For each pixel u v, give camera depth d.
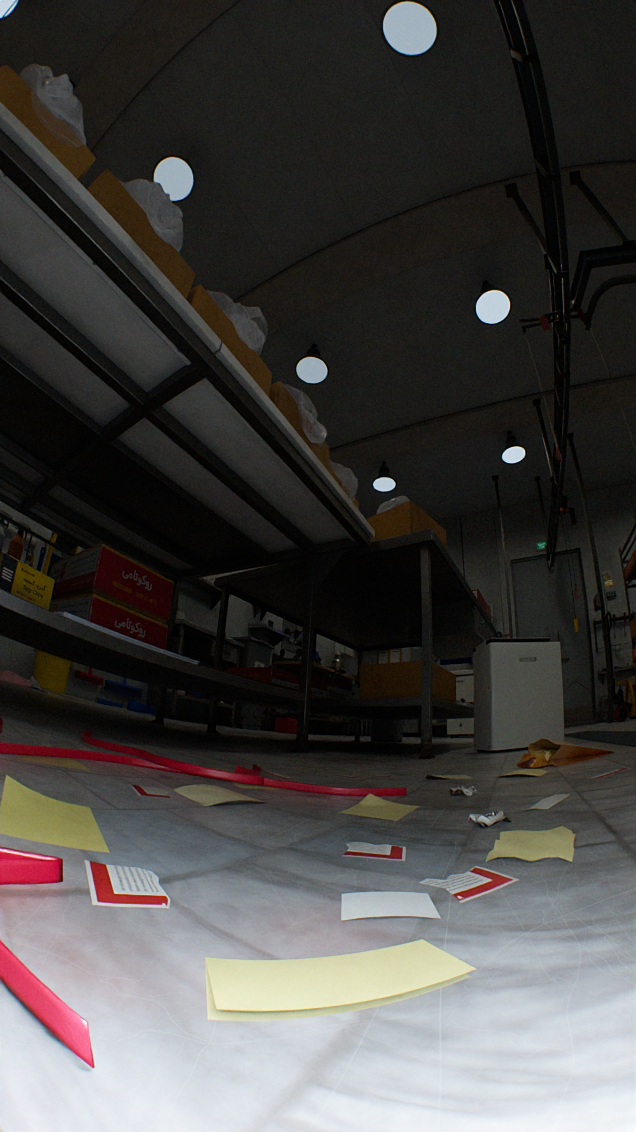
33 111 0.392
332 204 3.196
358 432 6.308
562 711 1.574
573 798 0.408
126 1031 0.060
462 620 2.448
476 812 0.428
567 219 2.719
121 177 2.753
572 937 0.111
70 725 0.817
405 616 2.876
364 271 3.772
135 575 1.438
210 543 1.970
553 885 0.174
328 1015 0.089
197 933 0.134
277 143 2.656
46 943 0.083
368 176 2.906
